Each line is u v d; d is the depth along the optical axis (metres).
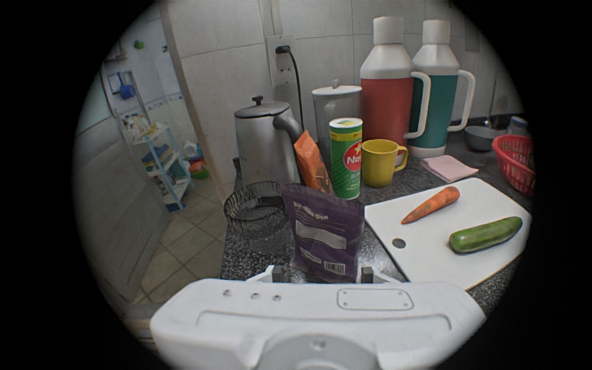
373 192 0.488
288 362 0.083
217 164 0.648
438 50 0.466
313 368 0.080
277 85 0.534
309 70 0.563
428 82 0.440
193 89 0.526
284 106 0.410
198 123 0.611
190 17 0.438
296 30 0.505
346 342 0.080
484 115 0.764
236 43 0.493
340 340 0.080
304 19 0.495
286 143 0.416
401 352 0.078
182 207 1.913
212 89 0.537
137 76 1.846
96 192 1.032
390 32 0.431
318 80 0.582
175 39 0.456
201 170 2.387
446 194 0.389
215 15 0.450
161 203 1.734
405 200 0.434
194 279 1.255
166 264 1.375
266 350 0.084
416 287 0.130
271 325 0.106
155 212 1.629
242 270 0.340
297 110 0.614
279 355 0.084
